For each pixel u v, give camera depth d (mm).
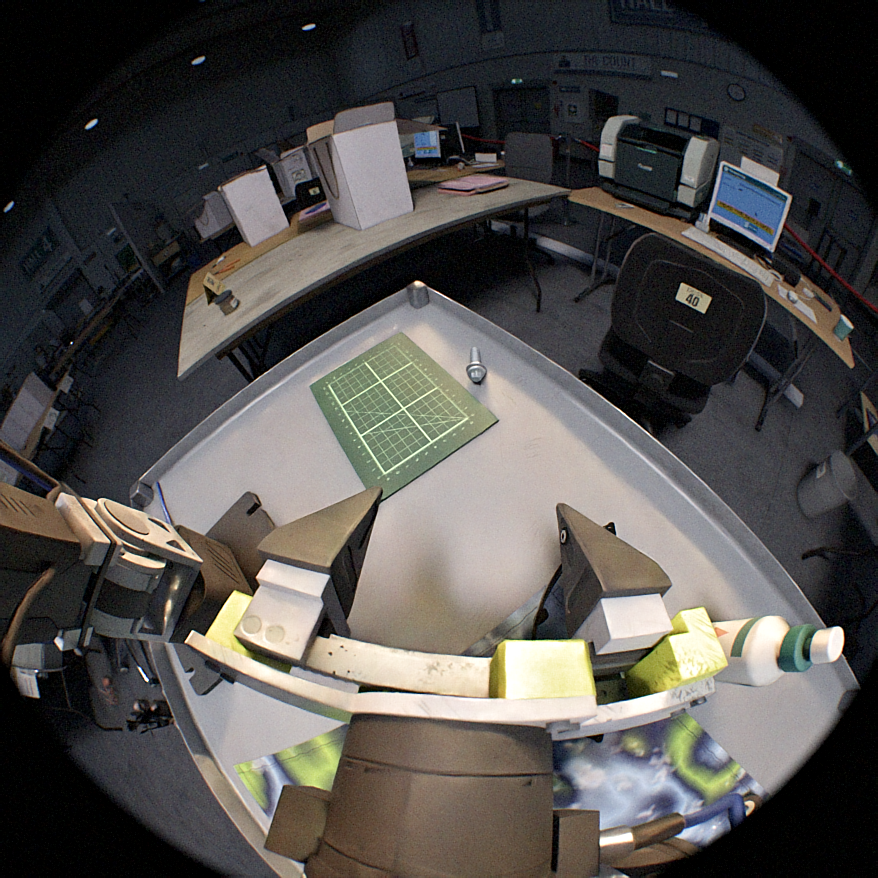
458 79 5153
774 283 658
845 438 837
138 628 104
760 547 147
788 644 55
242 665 56
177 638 140
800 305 574
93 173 3782
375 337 374
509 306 1818
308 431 306
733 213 728
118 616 87
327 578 80
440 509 240
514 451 259
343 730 148
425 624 192
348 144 734
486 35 3301
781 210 502
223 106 5952
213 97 5277
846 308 1544
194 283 1242
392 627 194
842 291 1782
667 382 703
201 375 2025
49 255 4203
